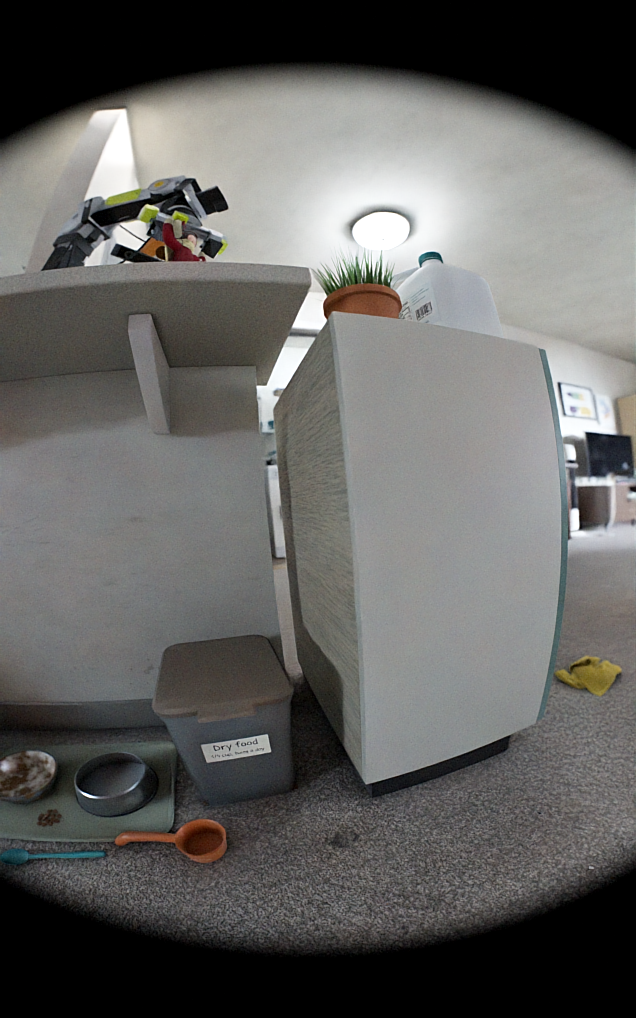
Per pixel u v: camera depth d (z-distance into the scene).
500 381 0.405
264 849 0.297
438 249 1.670
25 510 0.535
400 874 0.242
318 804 0.385
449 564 0.393
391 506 0.370
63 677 0.555
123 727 0.575
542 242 1.460
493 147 0.806
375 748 0.384
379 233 1.449
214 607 0.630
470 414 0.393
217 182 1.074
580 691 0.576
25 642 0.536
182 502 0.609
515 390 0.413
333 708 0.523
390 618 0.376
